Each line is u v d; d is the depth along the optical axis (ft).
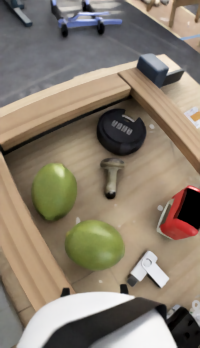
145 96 0.958
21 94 4.307
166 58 1.478
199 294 0.766
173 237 0.779
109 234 0.660
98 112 1.120
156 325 0.226
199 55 6.112
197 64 5.806
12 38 5.318
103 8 6.839
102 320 0.183
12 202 0.666
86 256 0.621
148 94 0.968
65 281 0.581
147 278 0.782
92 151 1.007
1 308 0.641
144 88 0.985
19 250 0.603
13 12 6.043
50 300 0.551
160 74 0.986
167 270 0.803
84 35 5.706
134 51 5.582
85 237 0.638
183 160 1.052
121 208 0.901
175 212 0.725
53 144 1.000
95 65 5.022
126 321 0.186
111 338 0.186
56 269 0.594
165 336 0.213
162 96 0.977
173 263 0.818
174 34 6.550
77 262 0.649
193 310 0.734
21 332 0.617
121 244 0.677
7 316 0.633
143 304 0.242
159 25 6.735
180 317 0.651
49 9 6.368
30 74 4.631
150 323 0.224
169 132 0.920
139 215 0.896
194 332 0.615
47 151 0.979
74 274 0.761
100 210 0.886
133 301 0.252
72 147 1.004
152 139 1.084
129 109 1.159
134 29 6.290
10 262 0.583
